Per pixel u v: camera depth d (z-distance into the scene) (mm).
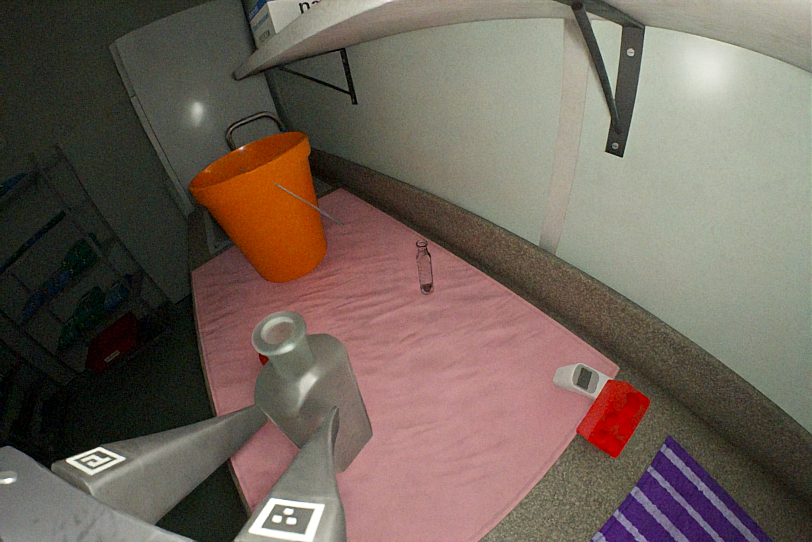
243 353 488
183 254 1786
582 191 321
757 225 143
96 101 938
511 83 314
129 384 1510
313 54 492
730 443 198
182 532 825
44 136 797
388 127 600
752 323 172
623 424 258
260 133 1148
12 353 972
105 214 1278
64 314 1273
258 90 1032
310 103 854
